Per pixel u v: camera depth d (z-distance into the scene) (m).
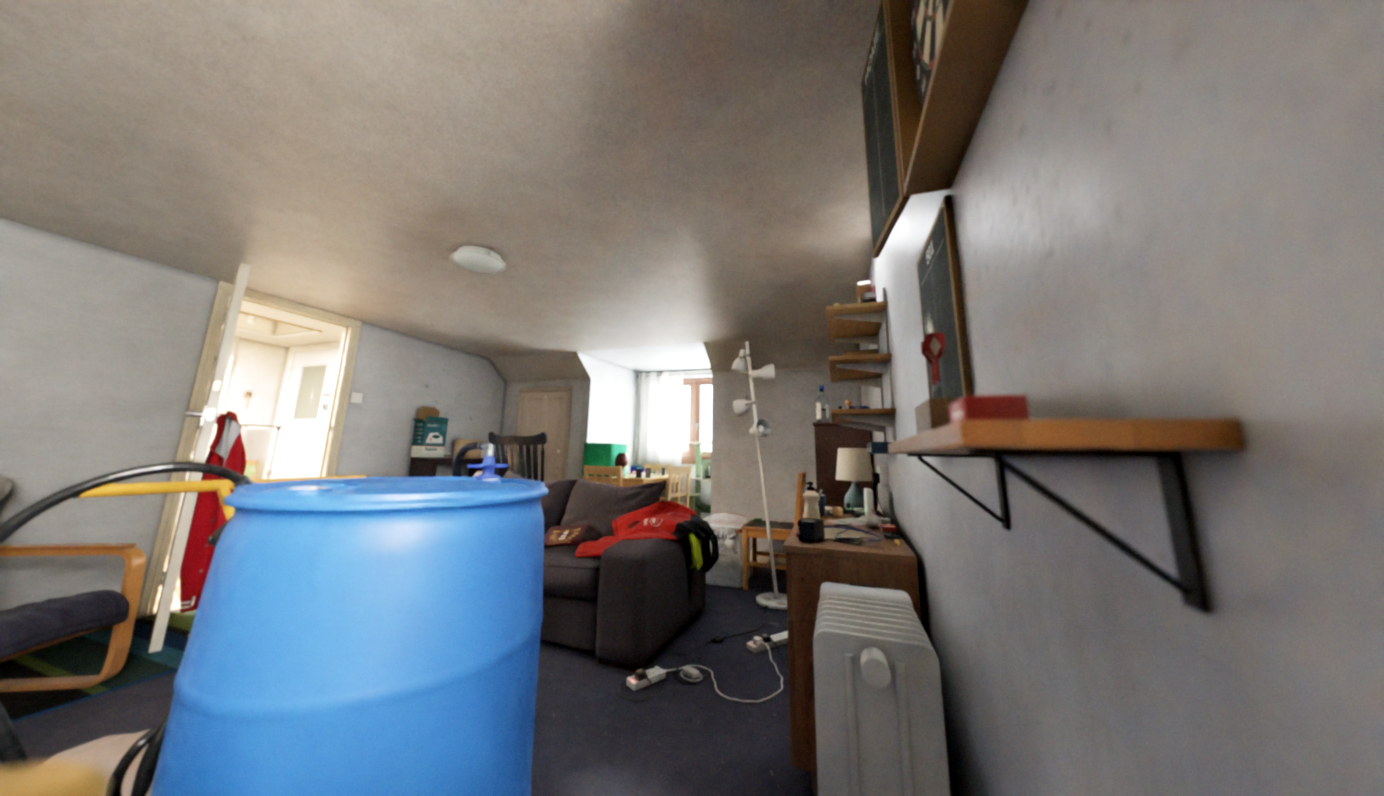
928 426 0.584
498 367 5.014
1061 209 0.418
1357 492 0.190
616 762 1.353
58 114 1.406
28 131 1.486
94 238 2.251
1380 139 0.176
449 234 2.135
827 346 3.778
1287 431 0.218
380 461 3.720
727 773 1.315
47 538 2.144
